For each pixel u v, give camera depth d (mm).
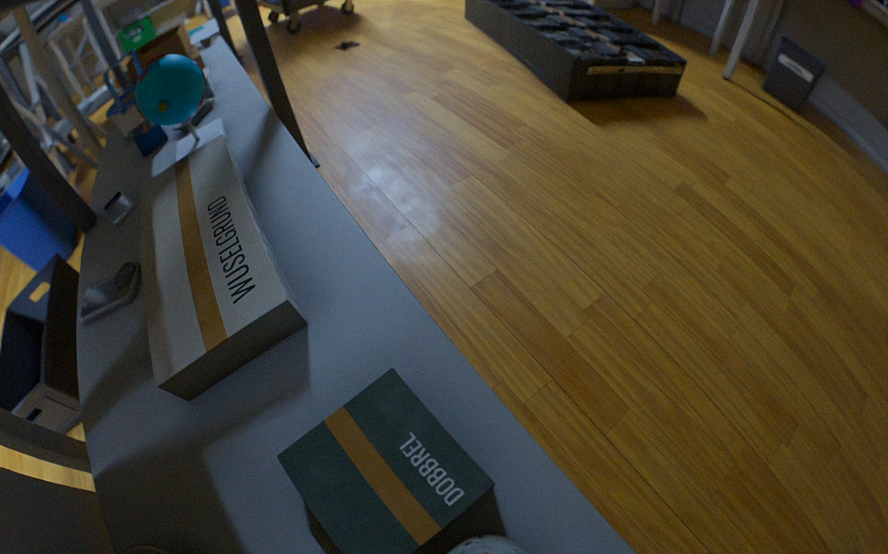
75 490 251
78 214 474
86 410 320
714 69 1298
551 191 784
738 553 371
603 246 700
